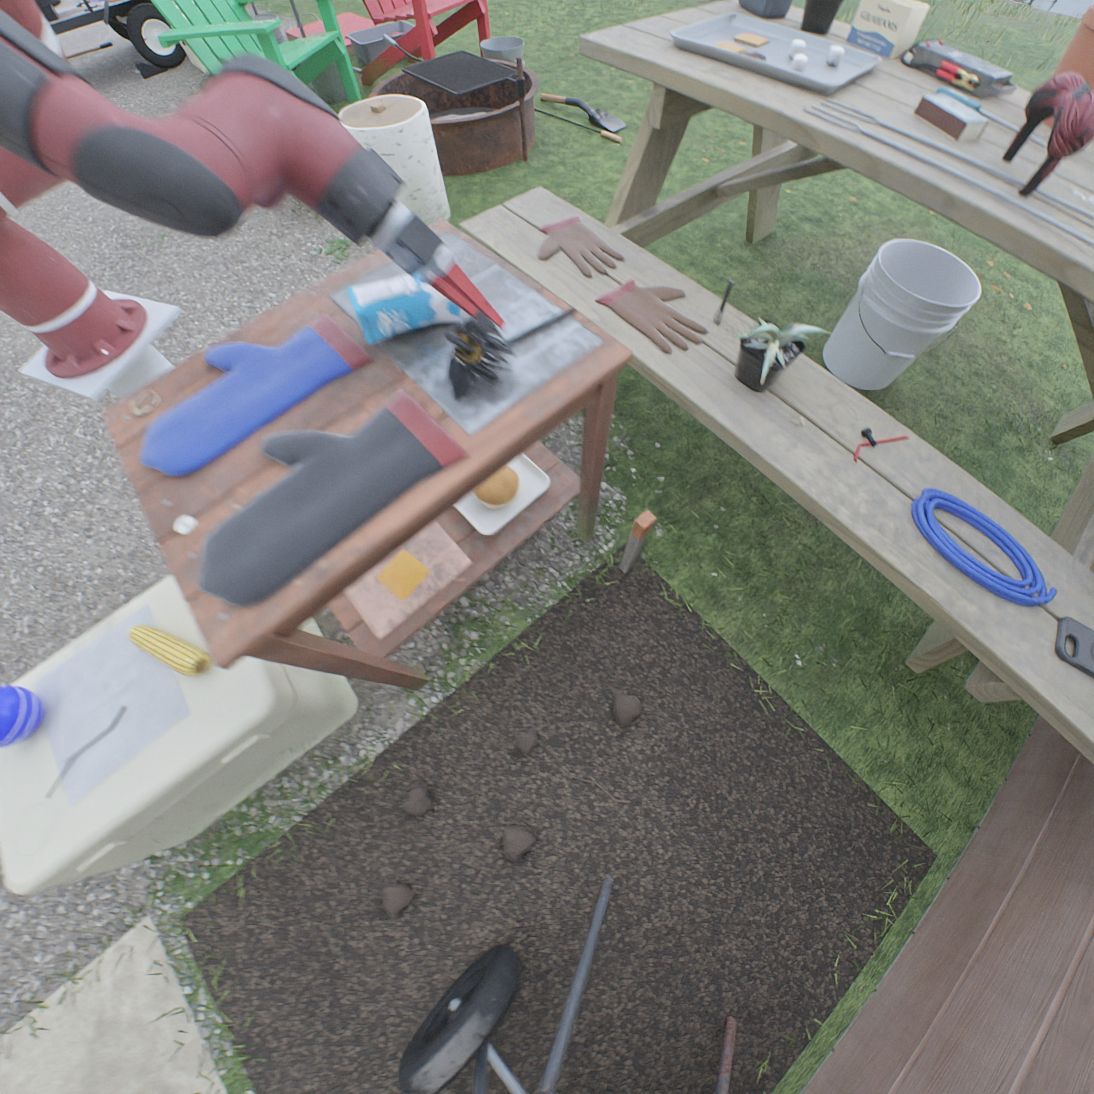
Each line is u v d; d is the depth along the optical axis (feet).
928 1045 1.974
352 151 1.271
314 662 1.856
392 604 2.834
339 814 2.947
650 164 3.504
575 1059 2.351
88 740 2.088
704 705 3.258
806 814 2.923
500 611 3.587
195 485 1.641
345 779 3.046
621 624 3.534
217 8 5.941
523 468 3.268
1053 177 2.191
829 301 5.243
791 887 2.734
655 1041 2.386
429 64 6.250
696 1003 2.469
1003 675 2.042
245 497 1.615
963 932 2.325
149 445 1.658
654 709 3.251
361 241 1.434
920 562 2.230
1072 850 2.188
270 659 1.595
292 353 1.894
